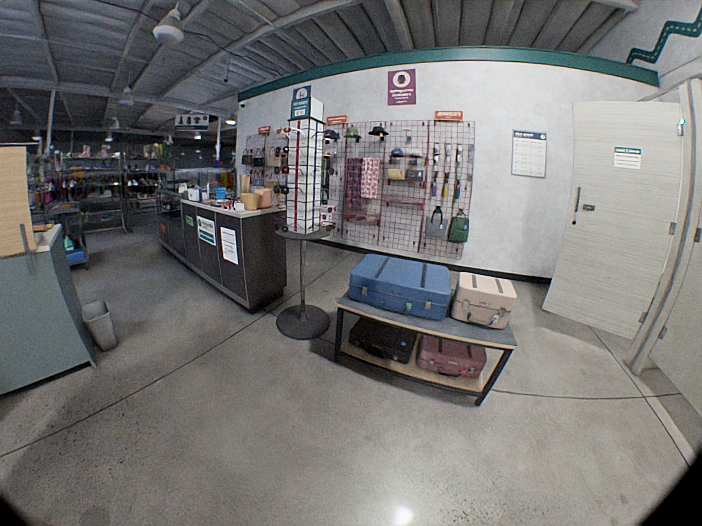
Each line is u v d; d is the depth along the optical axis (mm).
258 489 374
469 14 2553
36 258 438
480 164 2230
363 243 3158
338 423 728
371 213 3043
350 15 3330
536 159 1849
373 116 2854
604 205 819
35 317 384
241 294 1538
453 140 2363
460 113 2235
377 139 2871
